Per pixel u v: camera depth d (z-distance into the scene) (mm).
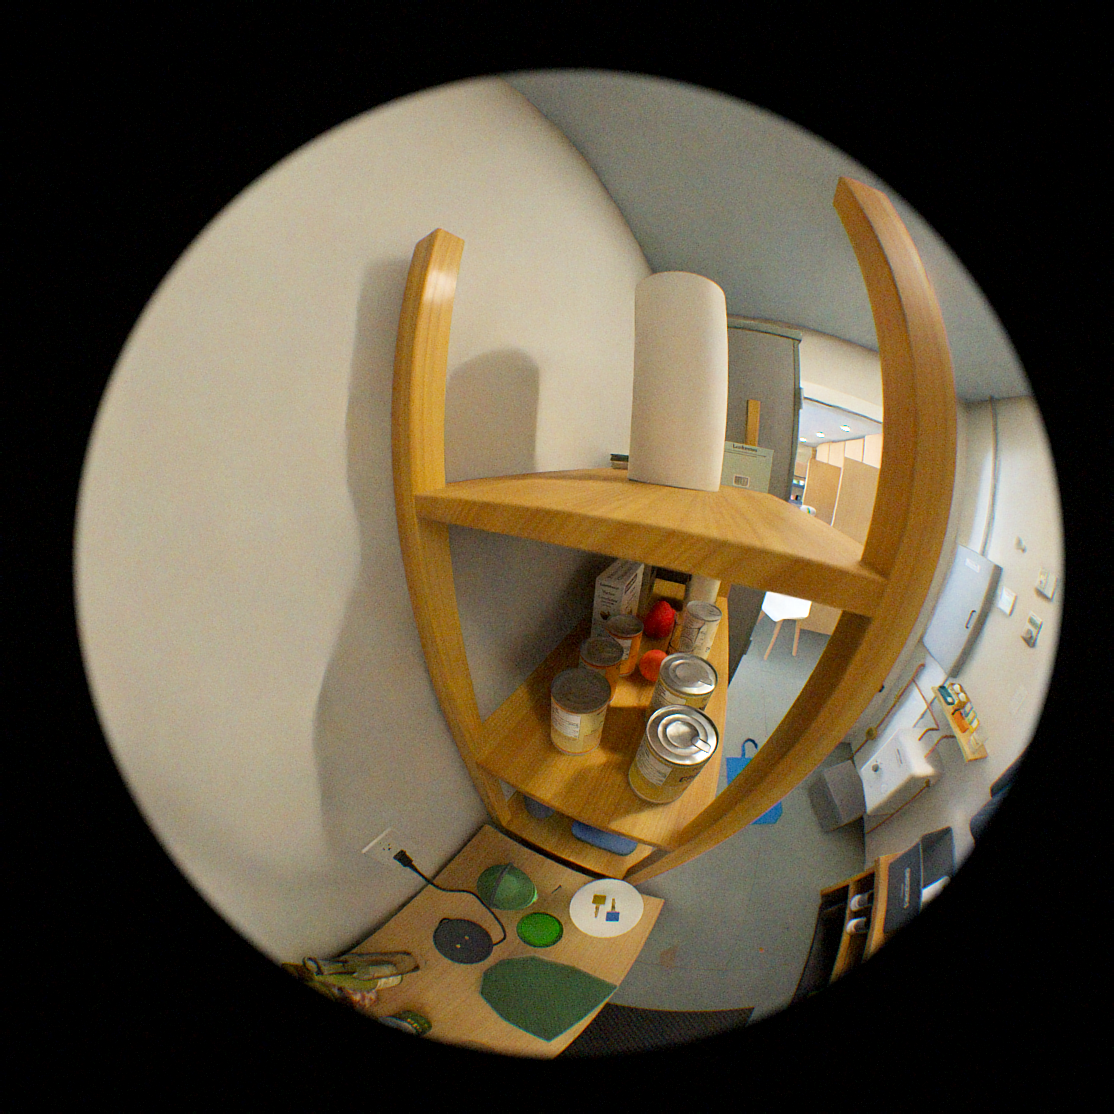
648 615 621
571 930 221
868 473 1708
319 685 176
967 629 354
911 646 842
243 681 107
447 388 242
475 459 308
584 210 287
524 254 242
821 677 116
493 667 428
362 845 186
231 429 80
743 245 408
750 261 479
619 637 482
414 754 288
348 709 204
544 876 344
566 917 252
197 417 50
